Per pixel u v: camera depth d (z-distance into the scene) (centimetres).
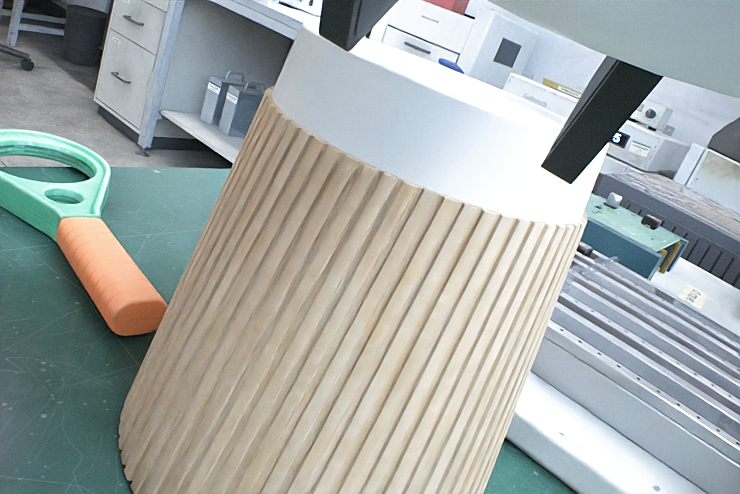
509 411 13.6
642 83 5.4
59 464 13.8
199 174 34.0
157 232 25.9
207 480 12.4
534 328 12.4
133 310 18.3
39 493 12.8
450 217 10.4
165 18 231.5
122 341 18.6
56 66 319.8
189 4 234.0
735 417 21.1
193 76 252.8
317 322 11.1
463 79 16.4
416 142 10.2
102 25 333.5
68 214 21.9
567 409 21.7
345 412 11.4
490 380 12.0
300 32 12.1
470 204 10.4
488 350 11.7
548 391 22.5
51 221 22.1
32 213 22.4
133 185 29.4
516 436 20.8
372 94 10.3
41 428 14.5
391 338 11.0
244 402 11.8
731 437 19.5
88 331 18.5
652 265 38.0
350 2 6.6
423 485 12.4
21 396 15.2
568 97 164.6
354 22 6.9
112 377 17.1
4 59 299.5
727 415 21.1
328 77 10.8
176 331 13.3
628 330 25.5
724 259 60.9
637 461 20.2
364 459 11.6
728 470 19.2
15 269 19.9
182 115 244.2
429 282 10.6
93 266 19.5
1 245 20.8
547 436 20.1
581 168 6.5
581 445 19.9
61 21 356.4
